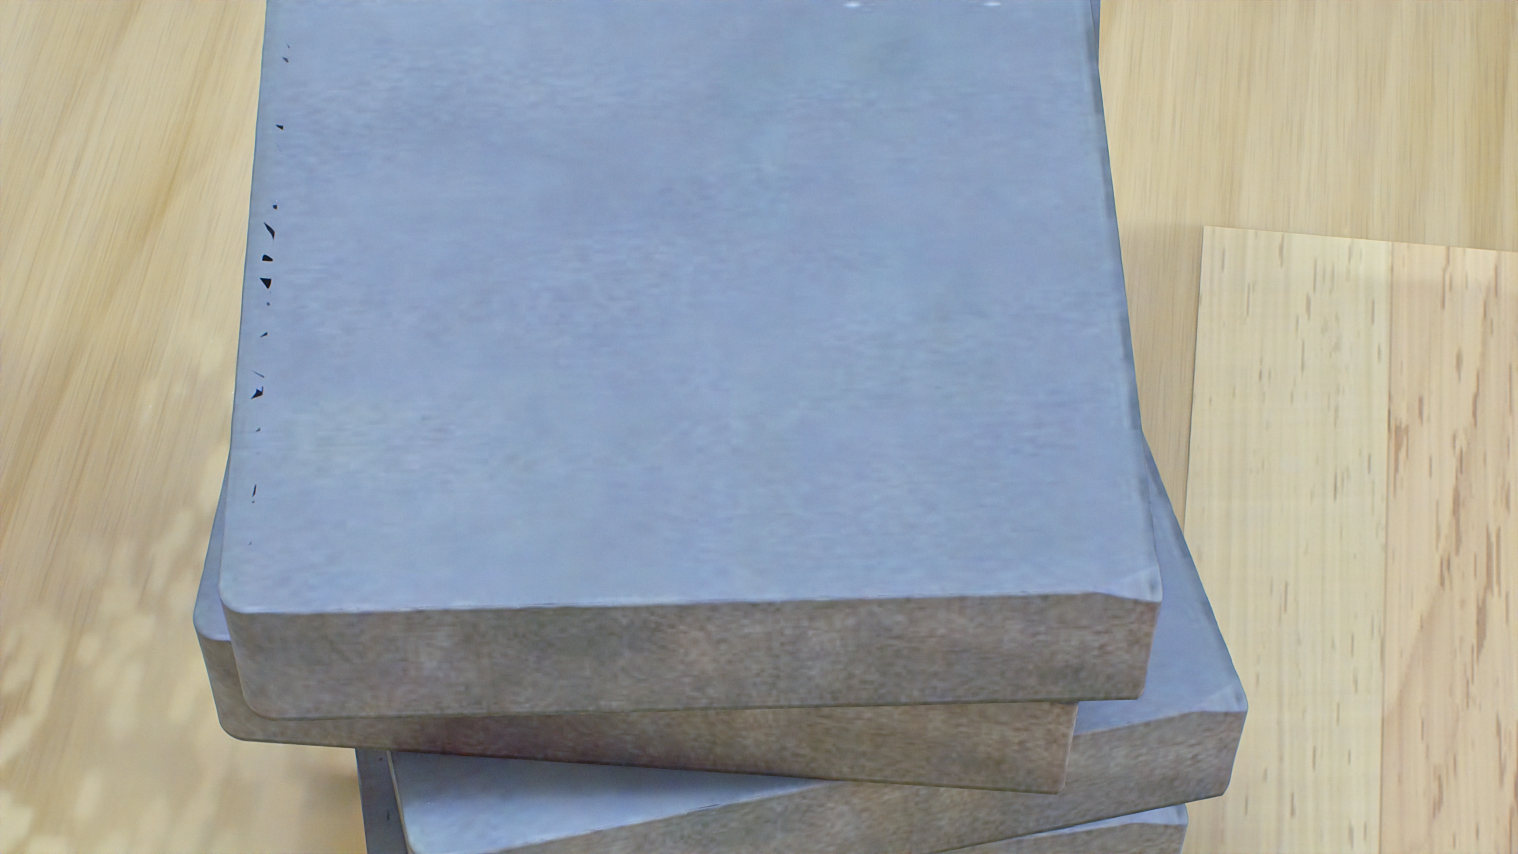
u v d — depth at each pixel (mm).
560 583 434
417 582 434
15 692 548
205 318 594
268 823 532
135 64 631
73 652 552
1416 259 598
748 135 480
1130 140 616
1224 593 556
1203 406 579
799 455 446
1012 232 468
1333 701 543
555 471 445
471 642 438
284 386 454
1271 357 585
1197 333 589
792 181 474
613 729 470
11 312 595
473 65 488
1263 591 556
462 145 479
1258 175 611
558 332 459
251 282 465
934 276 464
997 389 452
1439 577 557
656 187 474
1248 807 531
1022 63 487
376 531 439
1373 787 533
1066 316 459
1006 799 490
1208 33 632
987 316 459
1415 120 618
